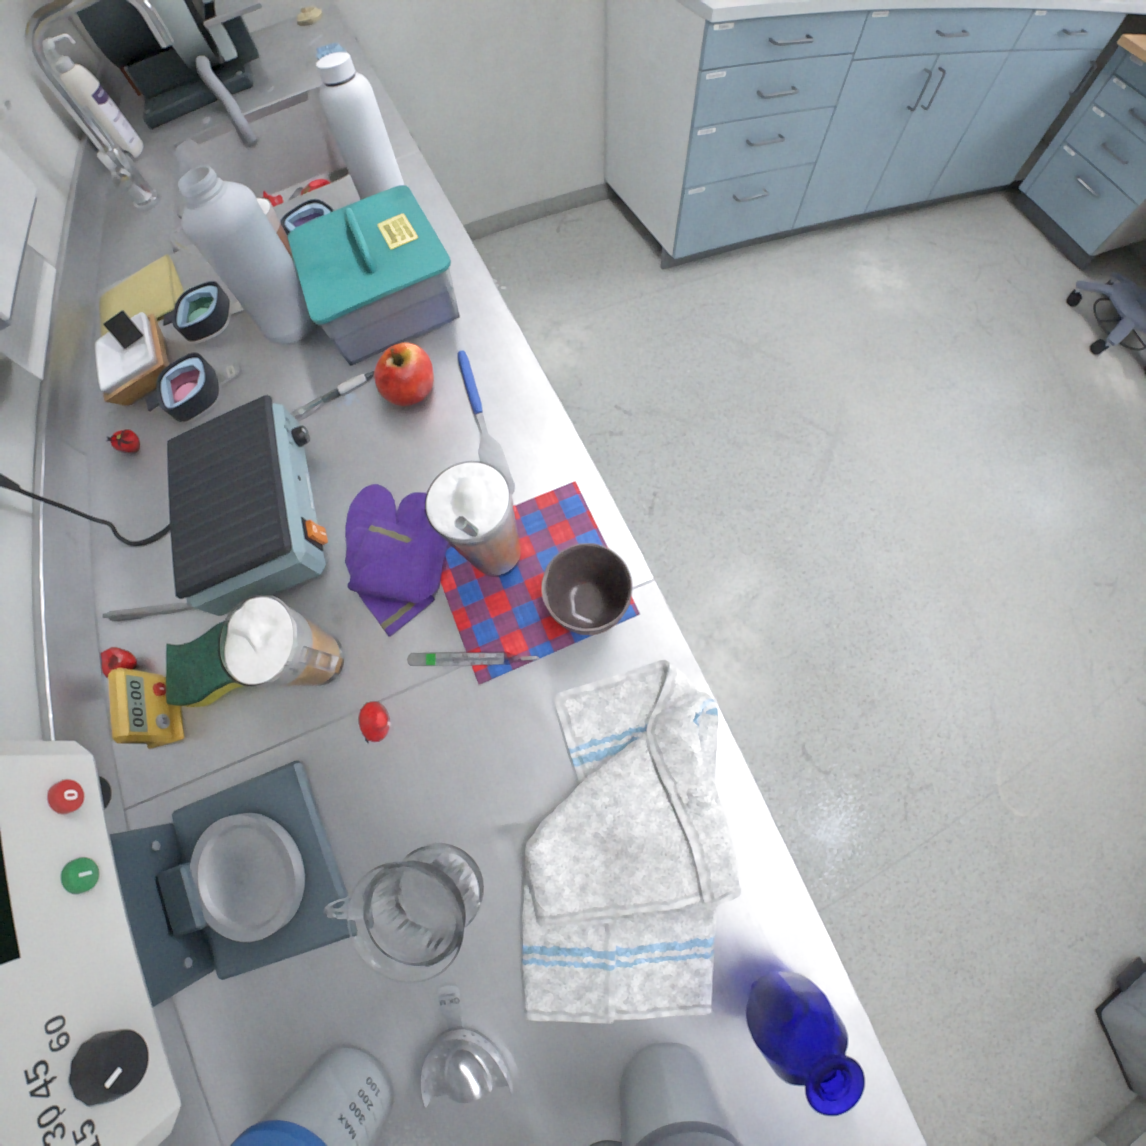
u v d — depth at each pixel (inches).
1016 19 44.34
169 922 13.93
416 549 19.16
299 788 16.59
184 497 17.35
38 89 24.82
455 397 22.07
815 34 41.27
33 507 18.18
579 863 15.62
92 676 17.89
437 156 59.35
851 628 53.88
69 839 7.44
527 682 18.24
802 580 55.72
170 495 17.40
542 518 20.08
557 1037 14.37
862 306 68.60
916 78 49.33
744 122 49.12
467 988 14.93
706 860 14.91
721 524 57.96
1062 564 55.47
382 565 18.87
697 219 60.84
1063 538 56.58
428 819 16.78
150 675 17.17
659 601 19.05
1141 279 72.87
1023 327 67.95
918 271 71.38
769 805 48.50
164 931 13.57
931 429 61.75
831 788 48.73
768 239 72.59
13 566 16.31
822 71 45.53
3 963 5.42
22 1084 4.81
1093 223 65.89
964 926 43.37
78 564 19.24
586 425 62.31
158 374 22.33
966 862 45.45
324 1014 14.56
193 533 16.86
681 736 16.19
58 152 25.86
